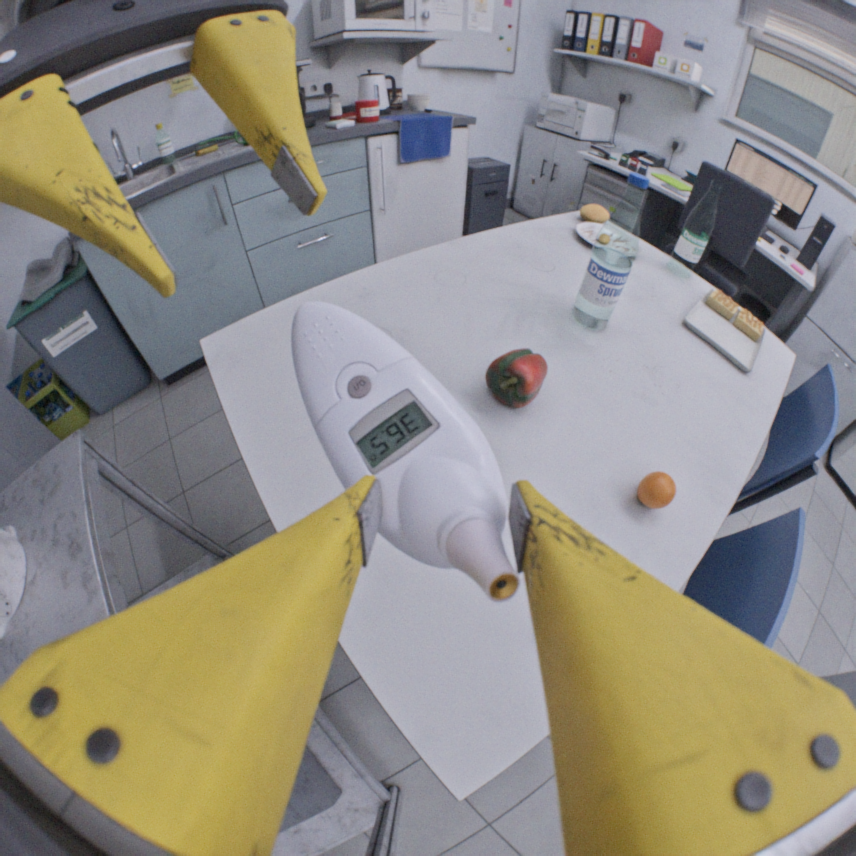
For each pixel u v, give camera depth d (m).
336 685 0.872
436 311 0.635
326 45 1.110
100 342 1.190
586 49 1.410
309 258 1.486
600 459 0.462
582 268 0.755
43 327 0.943
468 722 0.287
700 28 0.886
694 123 1.389
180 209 0.982
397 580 0.374
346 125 1.133
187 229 1.053
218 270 1.255
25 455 0.906
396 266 0.727
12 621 0.261
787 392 1.436
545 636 0.053
